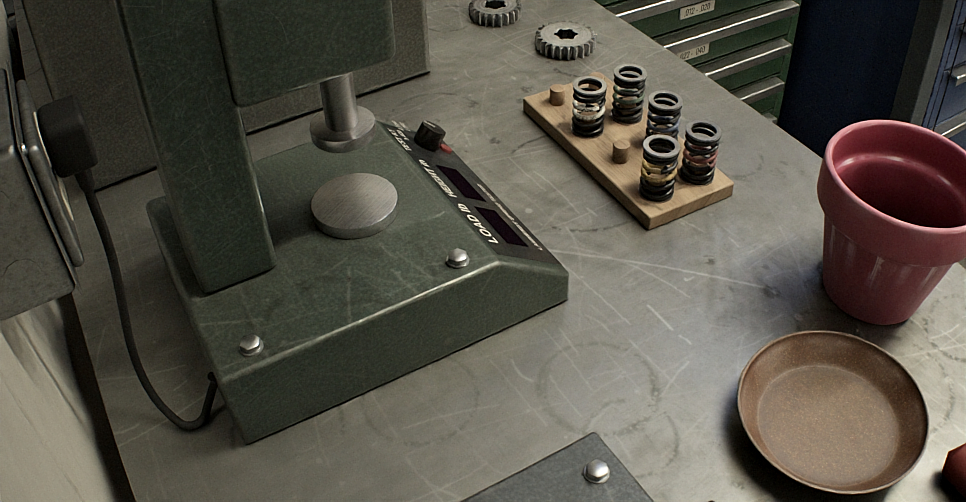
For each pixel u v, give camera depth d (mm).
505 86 941
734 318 682
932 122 1594
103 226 488
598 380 640
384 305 598
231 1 480
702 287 709
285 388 584
